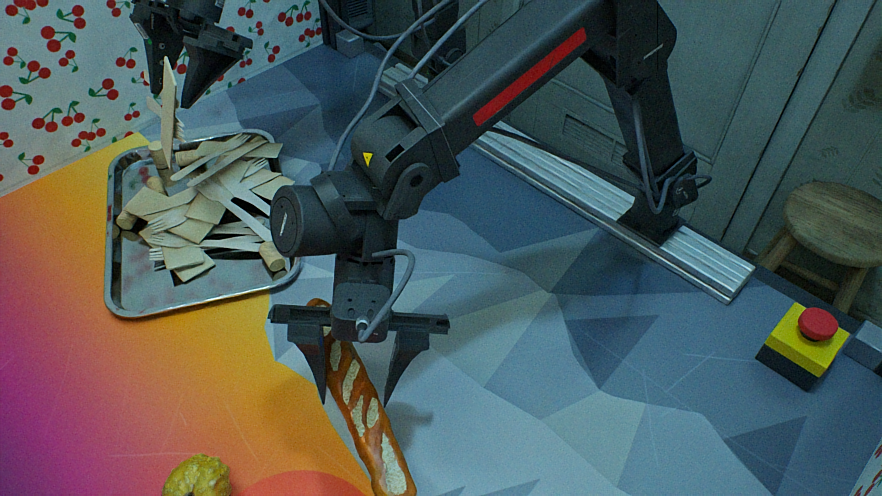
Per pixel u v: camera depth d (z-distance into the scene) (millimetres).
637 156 805
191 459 667
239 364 813
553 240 959
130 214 950
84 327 846
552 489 714
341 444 745
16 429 752
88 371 803
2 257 923
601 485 718
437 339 842
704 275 883
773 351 800
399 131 566
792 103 1598
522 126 2331
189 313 863
